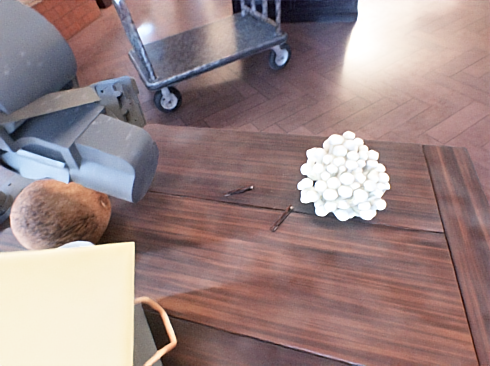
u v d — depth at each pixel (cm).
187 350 29.2
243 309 31.2
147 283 34.5
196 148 49.8
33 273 13.9
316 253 34.4
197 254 36.2
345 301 30.4
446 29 215.7
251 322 30.2
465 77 173.0
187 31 201.5
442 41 204.6
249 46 173.6
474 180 38.6
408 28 224.2
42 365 13.1
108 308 16.5
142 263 36.3
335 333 28.6
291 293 31.7
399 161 42.3
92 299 15.9
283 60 201.5
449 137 141.8
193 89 201.9
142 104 196.8
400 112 158.7
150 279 34.8
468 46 196.0
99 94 28.4
